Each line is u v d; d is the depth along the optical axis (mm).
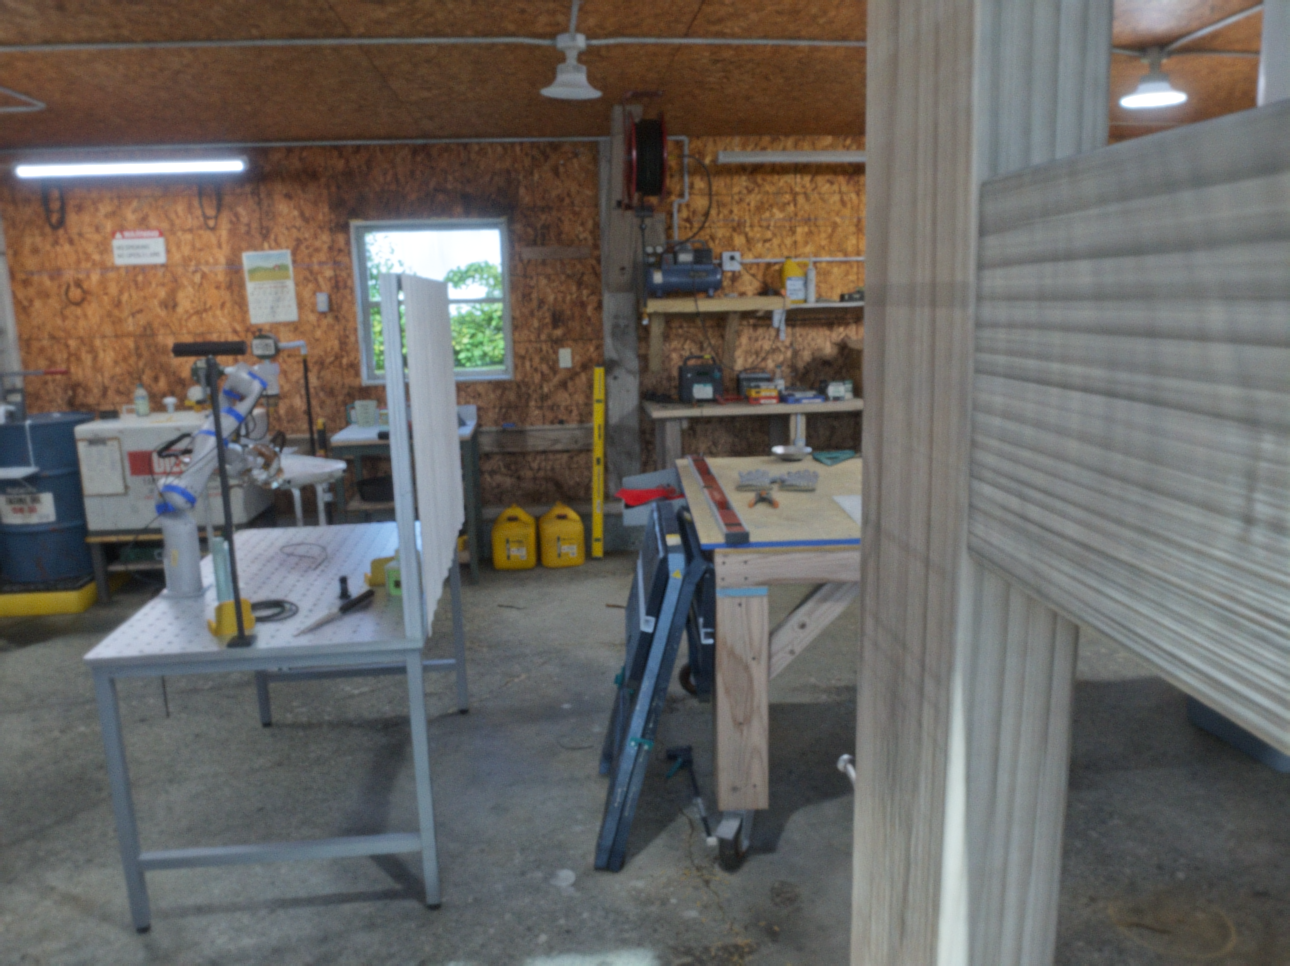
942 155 260
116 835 2917
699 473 3317
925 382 280
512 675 4130
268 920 2500
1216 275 154
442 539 2872
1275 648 145
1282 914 2396
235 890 2633
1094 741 3376
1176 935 2339
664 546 2604
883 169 305
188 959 2348
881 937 340
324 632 2434
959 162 249
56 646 4594
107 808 3079
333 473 4068
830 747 3399
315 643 2356
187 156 5532
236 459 3233
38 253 5543
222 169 5566
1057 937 2353
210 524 4456
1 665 4355
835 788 3115
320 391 5863
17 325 5604
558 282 5890
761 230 5958
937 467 274
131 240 5583
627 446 6063
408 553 2346
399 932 2446
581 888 2618
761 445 6215
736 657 2559
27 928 2468
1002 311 230
